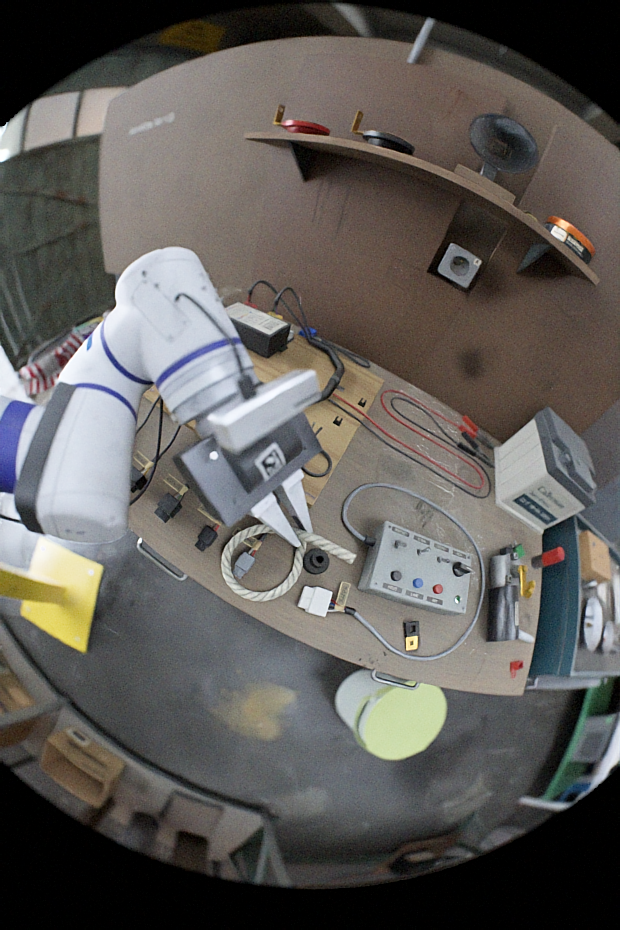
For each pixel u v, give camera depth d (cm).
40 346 125.7
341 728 69.7
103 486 15.7
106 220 61.1
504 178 22.3
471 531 41.8
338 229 43.2
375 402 54.9
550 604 37.3
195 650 79.6
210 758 48.8
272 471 23.6
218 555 30.5
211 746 53.3
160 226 59.3
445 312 46.5
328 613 29.5
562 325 33.7
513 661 27.1
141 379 22.7
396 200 34.0
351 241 44.2
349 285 52.0
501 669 26.5
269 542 33.3
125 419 20.6
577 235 16.3
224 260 63.1
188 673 72.6
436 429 55.4
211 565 29.5
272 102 23.0
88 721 36.8
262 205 47.0
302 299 59.6
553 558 35.3
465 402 58.8
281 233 48.2
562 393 42.4
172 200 50.7
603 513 70.1
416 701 57.0
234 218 51.8
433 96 12.7
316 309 60.1
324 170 33.7
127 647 70.3
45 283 100.9
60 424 14.8
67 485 13.1
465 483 47.9
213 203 49.5
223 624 89.6
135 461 34.3
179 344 19.1
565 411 44.4
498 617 28.9
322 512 37.7
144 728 49.1
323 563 30.8
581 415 42.0
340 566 33.6
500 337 43.7
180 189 47.3
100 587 80.6
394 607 31.5
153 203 52.5
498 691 23.8
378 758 59.4
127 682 60.5
